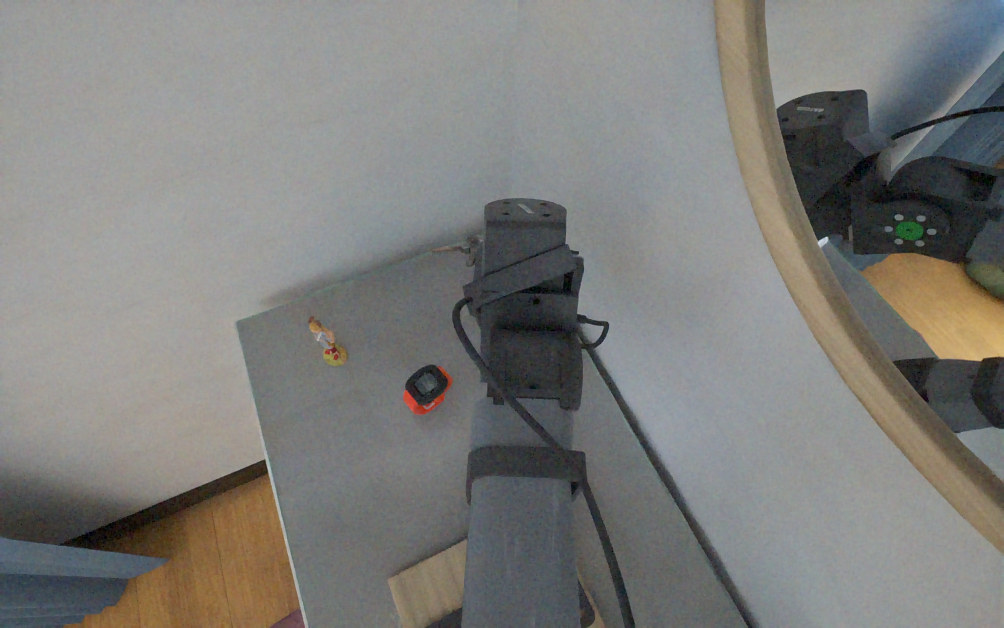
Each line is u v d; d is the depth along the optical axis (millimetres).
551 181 688
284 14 495
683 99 395
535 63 604
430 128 682
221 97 534
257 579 1256
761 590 564
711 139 382
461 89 653
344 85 581
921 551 342
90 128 504
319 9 505
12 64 437
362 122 630
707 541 647
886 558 373
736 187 377
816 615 483
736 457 512
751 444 479
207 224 655
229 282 755
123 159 543
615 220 564
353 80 581
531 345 327
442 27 574
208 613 1220
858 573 407
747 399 459
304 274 811
